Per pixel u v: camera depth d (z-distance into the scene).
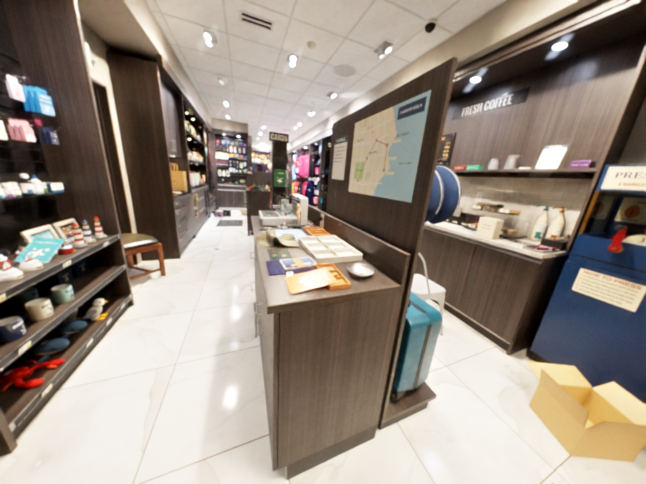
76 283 1.492
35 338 1.030
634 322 1.191
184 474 0.894
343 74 3.056
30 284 1.015
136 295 2.090
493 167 2.121
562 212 1.709
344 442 0.984
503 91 2.132
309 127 6.469
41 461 0.896
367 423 1.013
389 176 0.947
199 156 5.122
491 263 1.774
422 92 0.761
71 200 1.581
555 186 1.791
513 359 1.663
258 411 1.156
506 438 1.121
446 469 0.977
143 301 2.007
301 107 4.676
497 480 0.953
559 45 1.568
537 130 1.895
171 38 2.536
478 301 1.883
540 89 1.867
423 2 1.764
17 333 0.993
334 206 1.539
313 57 2.700
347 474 0.935
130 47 2.276
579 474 0.995
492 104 2.227
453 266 2.101
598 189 1.312
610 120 1.515
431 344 1.104
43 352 1.223
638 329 1.179
